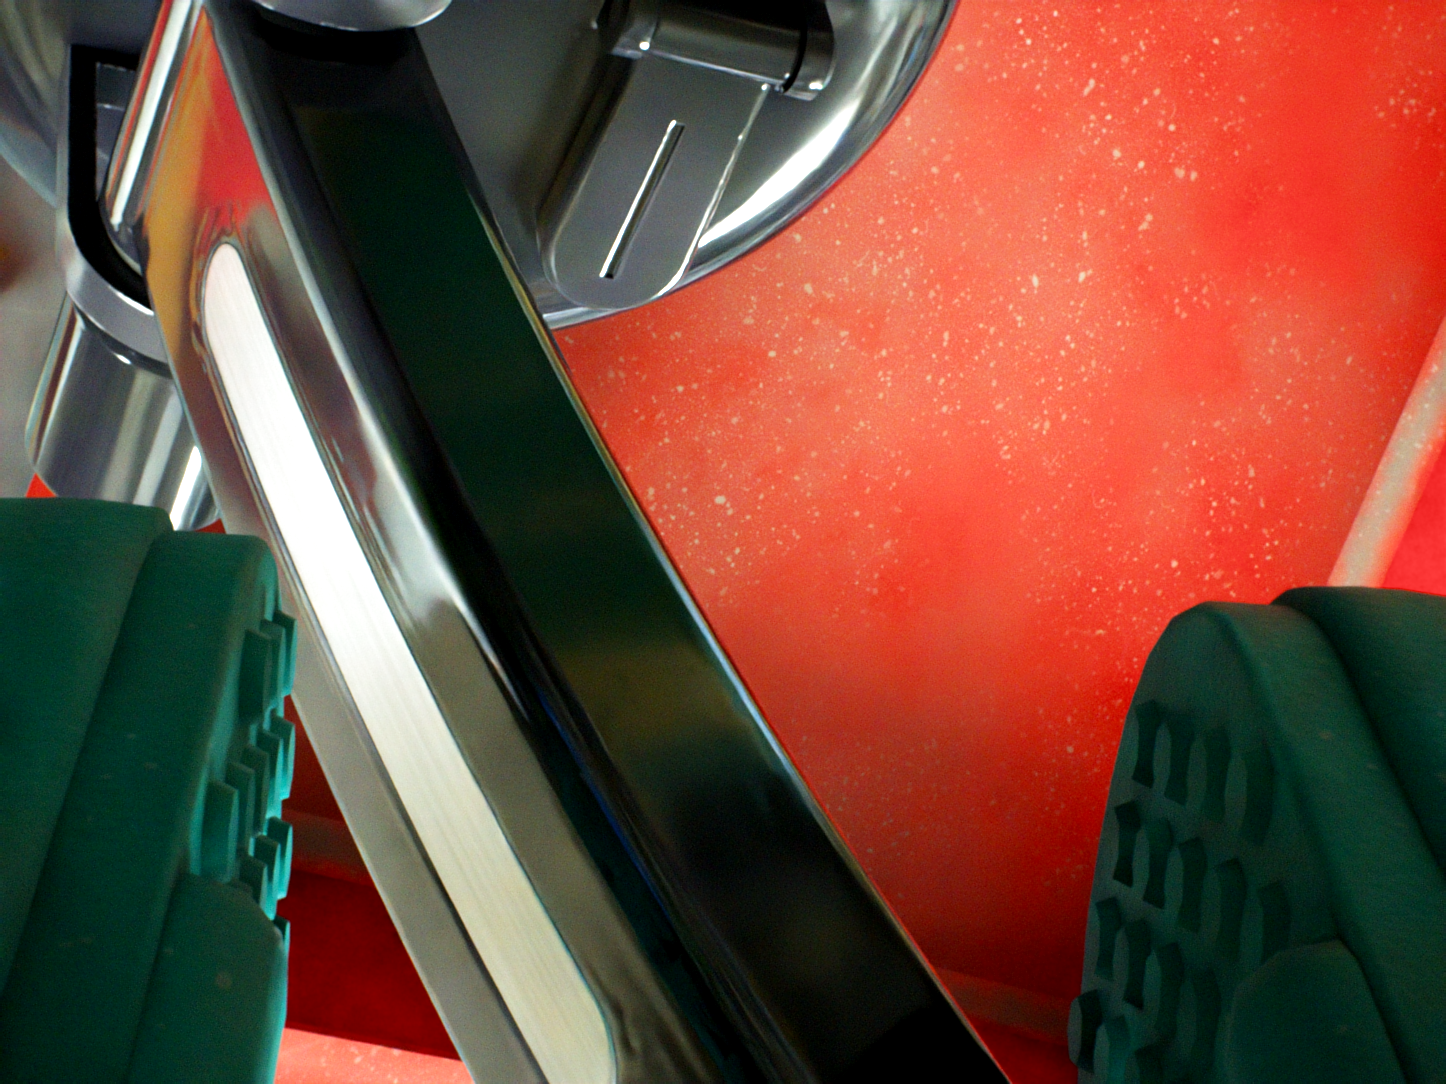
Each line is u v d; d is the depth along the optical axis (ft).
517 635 0.344
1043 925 1.556
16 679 0.247
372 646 0.371
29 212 1.151
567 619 0.349
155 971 0.216
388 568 0.366
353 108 0.408
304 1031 1.103
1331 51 1.478
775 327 1.347
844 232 1.352
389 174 0.400
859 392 1.384
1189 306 1.479
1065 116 1.400
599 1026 0.333
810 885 0.332
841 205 1.347
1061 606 1.494
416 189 0.400
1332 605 0.286
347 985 1.164
